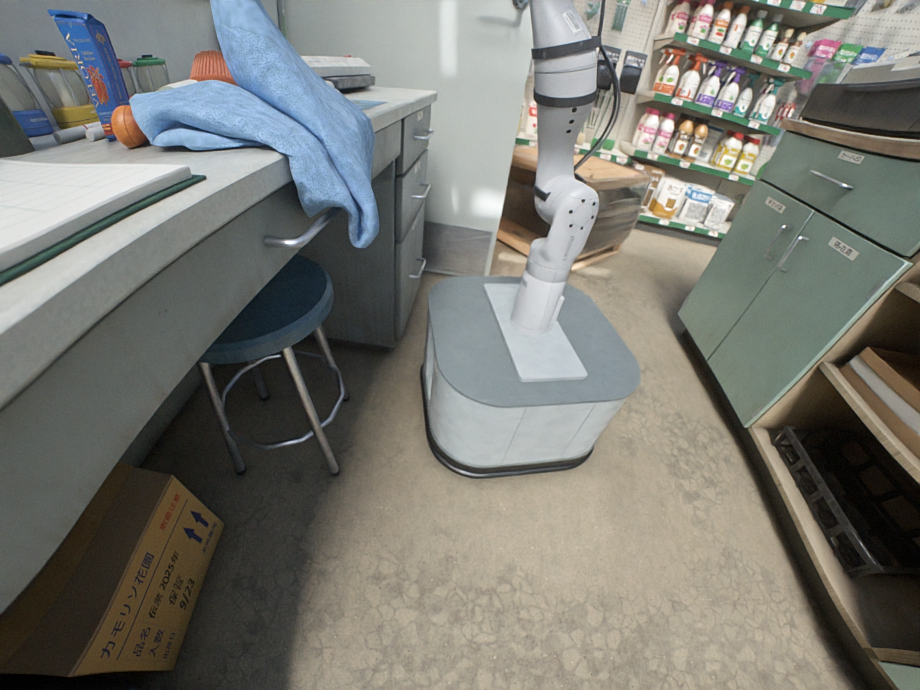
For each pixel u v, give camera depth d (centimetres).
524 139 202.0
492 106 105.1
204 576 58.7
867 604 53.1
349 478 79.4
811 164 73.3
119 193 14.7
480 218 132.3
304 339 113.3
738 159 191.4
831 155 67.5
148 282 16.6
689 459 90.9
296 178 26.9
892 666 44.8
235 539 65.6
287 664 50.6
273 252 29.1
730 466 89.7
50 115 41.5
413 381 104.3
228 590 58.1
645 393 109.2
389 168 71.6
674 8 161.6
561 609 62.0
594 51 40.8
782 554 70.0
